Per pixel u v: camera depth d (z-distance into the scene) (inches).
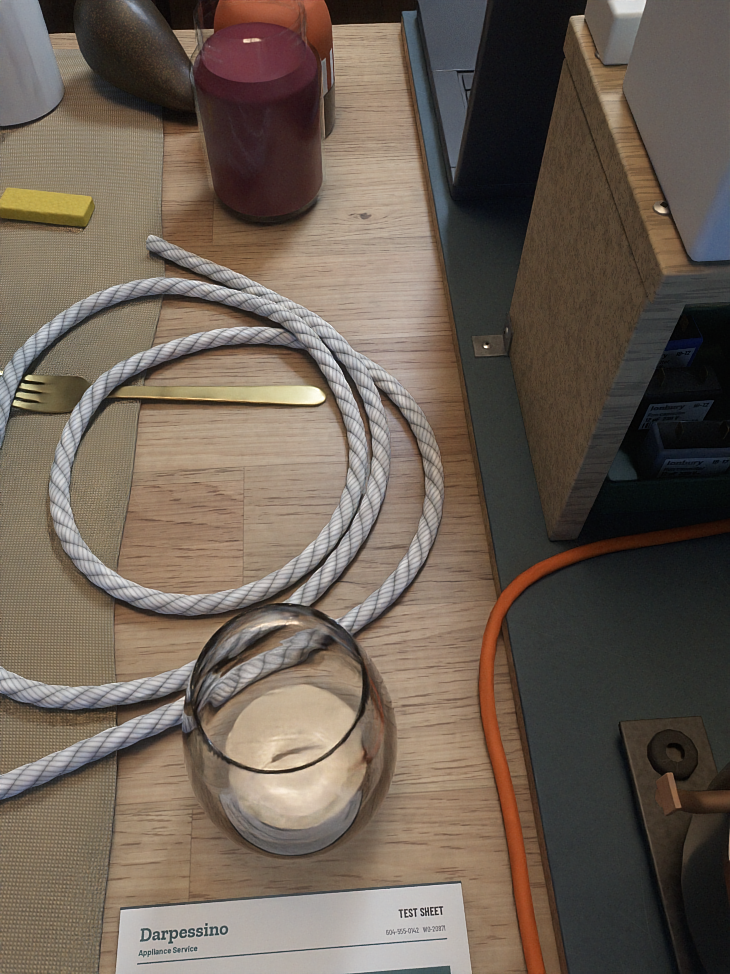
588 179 12.98
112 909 13.60
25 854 13.88
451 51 24.74
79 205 22.01
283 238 22.15
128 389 19.05
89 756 14.34
